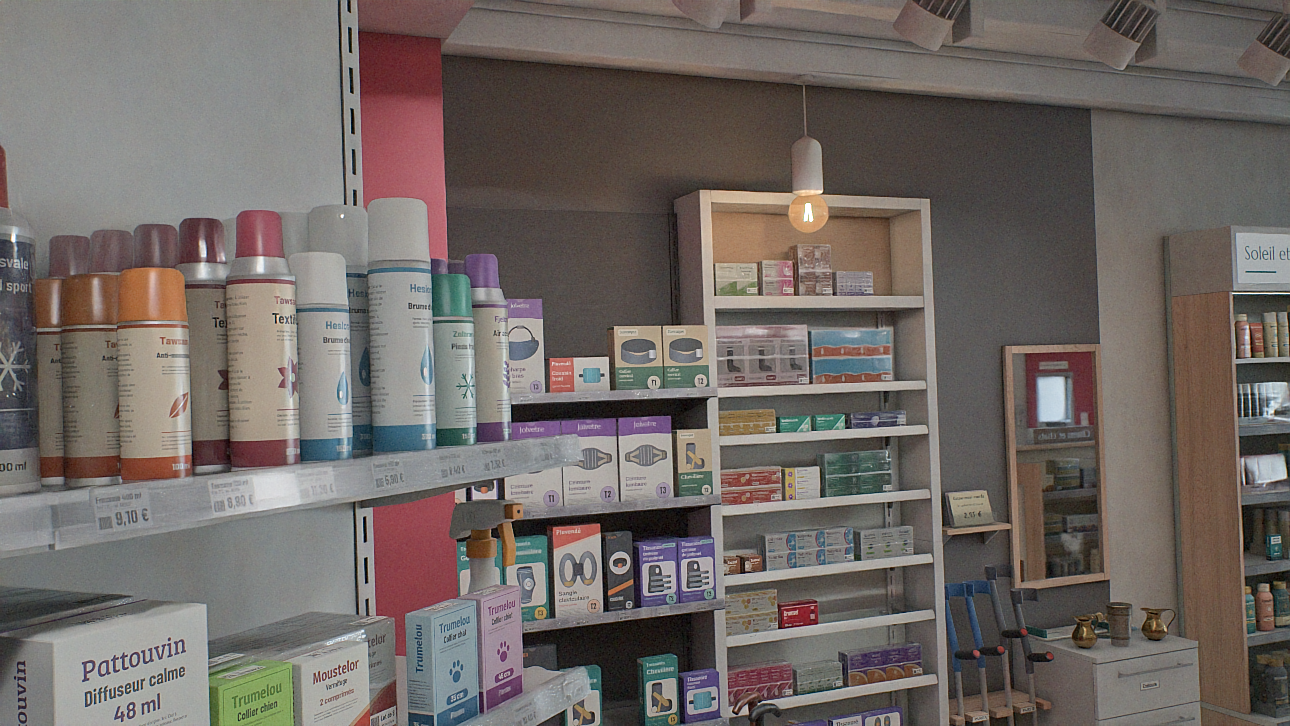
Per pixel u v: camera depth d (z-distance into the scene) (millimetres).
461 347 1059
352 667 901
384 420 992
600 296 3669
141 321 743
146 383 742
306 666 854
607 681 3643
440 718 1004
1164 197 4693
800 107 4016
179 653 747
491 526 1176
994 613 4130
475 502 1190
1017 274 4379
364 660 914
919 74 3575
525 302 3282
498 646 1093
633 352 3413
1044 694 4164
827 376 3824
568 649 3594
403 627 2409
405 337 992
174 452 750
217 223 886
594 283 3662
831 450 4004
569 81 3676
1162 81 3986
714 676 3492
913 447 4028
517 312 3271
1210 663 4517
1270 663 4346
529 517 3248
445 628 1016
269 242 849
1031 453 4367
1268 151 4943
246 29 1206
